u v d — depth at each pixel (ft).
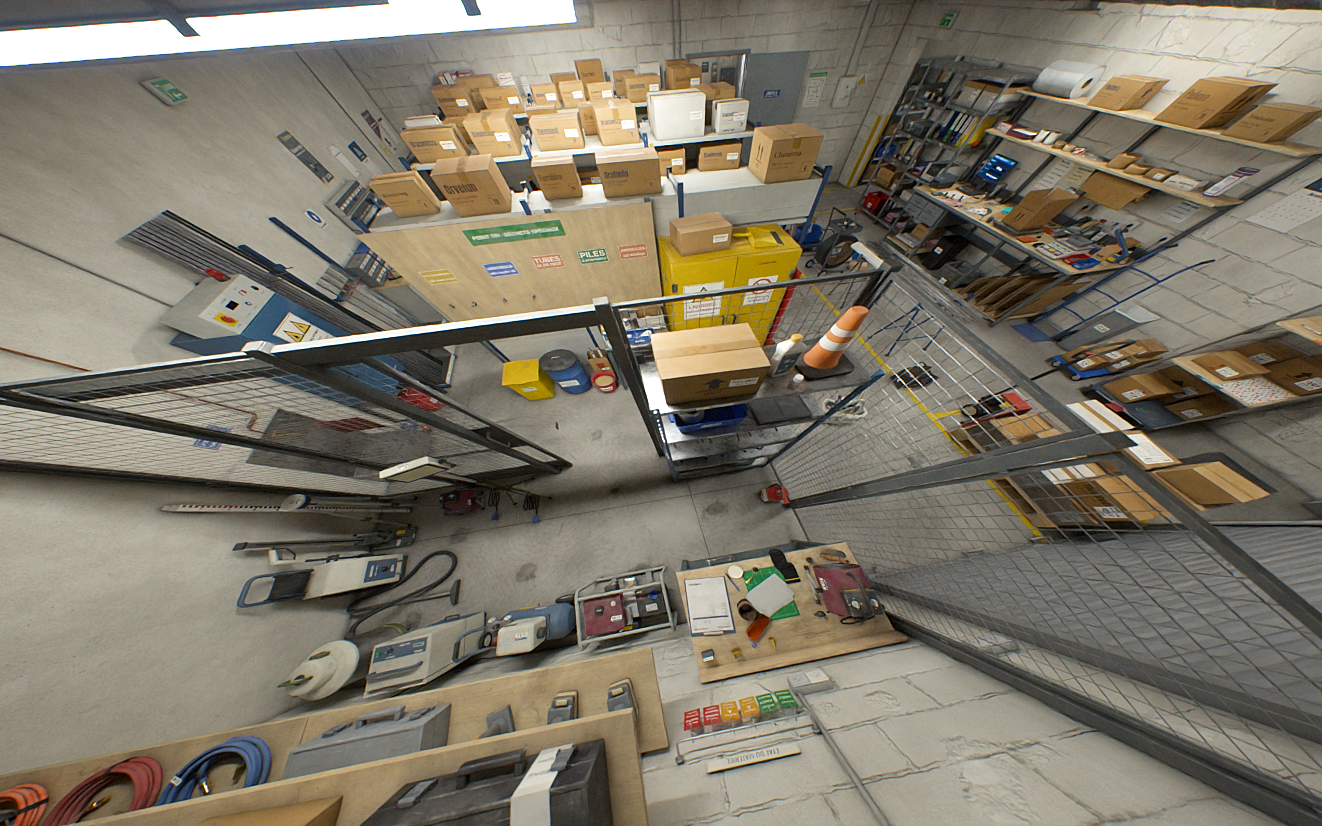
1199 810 1.828
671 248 6.502
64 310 4.775
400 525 8.284
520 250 6.492
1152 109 8.757
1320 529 5.574
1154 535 6.822
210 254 6.501
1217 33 7.622
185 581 5.184
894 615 4.894
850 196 19.411
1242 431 8.770
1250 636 3.113
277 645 6.044
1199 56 7.913
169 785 2.918
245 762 2.984
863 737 2.822
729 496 8.697
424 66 13.040
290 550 6.206
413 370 10.391
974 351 11.482
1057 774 2.183
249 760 2.997
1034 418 8.345
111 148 5.714
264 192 8.144
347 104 12.085
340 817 2.065
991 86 11.090
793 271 6.804
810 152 5.861
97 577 4.441
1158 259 9.341
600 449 9.725
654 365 3.995
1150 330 9.848
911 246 14.751
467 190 5.529
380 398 3.887
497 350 9.816
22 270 4.528
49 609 4.059
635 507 8.623
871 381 3.686
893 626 4.892
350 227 10.543
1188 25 7.940
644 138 7.982
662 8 12.634
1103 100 8.982
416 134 7.285
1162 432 9.300
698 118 7.839
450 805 1.859
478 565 7.922
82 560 4.368
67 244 4.965
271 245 7.952
